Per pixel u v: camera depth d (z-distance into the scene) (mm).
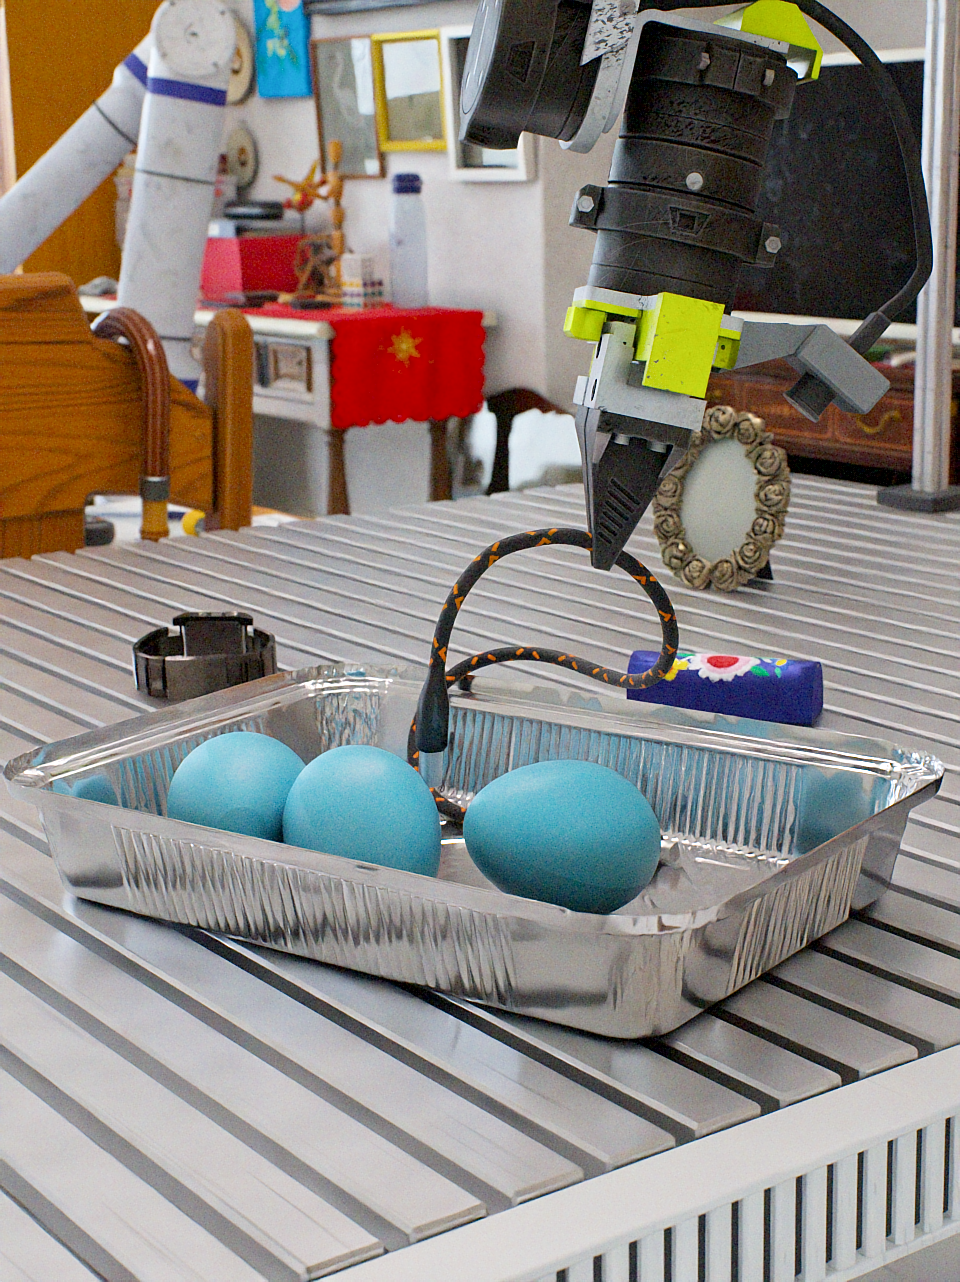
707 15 3944
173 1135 643
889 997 736
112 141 3297
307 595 1409
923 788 795
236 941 799
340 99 4254
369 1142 636
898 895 834
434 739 844
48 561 1544
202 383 4202
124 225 4570
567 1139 639
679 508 1420
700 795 894
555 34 776
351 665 1002
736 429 1393
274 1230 586
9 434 1839
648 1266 597
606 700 931
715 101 790
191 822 826
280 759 842
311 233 4435
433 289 4109
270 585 1443
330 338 3807
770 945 746
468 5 3892
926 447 1692
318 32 4305
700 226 792
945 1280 1691
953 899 829
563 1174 615
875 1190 648
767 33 797
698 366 737
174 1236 584
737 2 803
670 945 687
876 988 744
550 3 774
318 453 4538
